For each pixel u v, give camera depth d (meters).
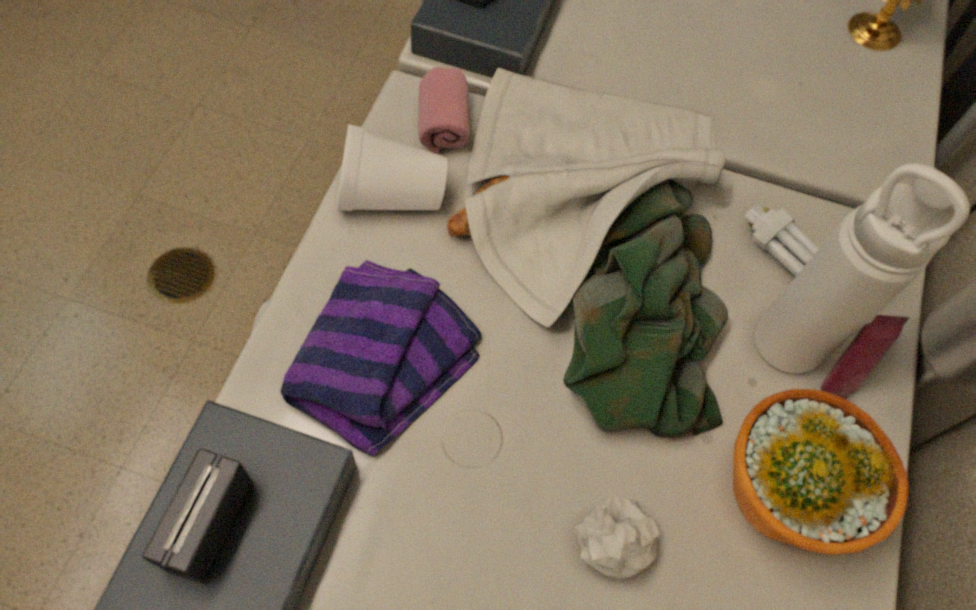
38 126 2.017
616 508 0.700
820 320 0.726
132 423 1.688
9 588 1.526
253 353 0.792
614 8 1.048
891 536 0.754
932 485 0.913
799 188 0.951
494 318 0.829
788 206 0.921
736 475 0.693
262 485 0.684
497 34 0.943
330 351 0.764
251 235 1.917
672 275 0.769
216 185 1.975
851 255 0.656
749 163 0.947
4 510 1.590
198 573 0.619
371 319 0.782
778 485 0.671
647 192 0.829
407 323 0.776
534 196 0.843
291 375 0.752
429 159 0.839
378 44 2.225
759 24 1.054
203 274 1.859
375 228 0.868
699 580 0.723
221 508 0.622
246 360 0.788
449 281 0.845
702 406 0.790
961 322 0.755
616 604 0.708
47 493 1.611
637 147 0.942
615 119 0.959
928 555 0.874
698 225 0.862
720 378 0.816
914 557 0.901
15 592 1.523
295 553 0.660
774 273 0.878
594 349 0.743
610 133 0.949
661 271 0.765
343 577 0.702
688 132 0.958
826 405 0.726
